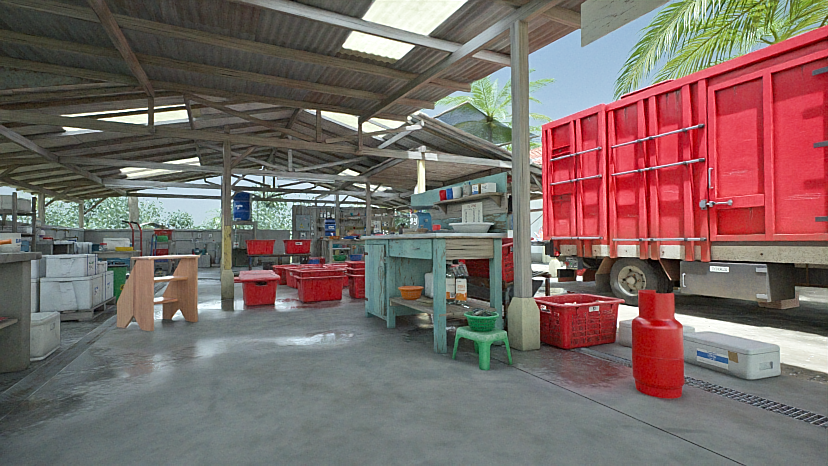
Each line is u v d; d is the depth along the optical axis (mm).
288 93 5437
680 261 4049
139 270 3594
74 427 1701
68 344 3099
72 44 3892
